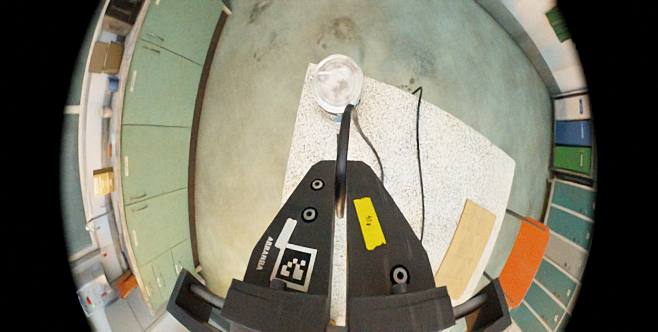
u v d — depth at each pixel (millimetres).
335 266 394
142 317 506
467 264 340
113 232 487
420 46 918
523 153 820
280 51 1060
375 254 56
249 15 1047
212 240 1362
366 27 958
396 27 925
